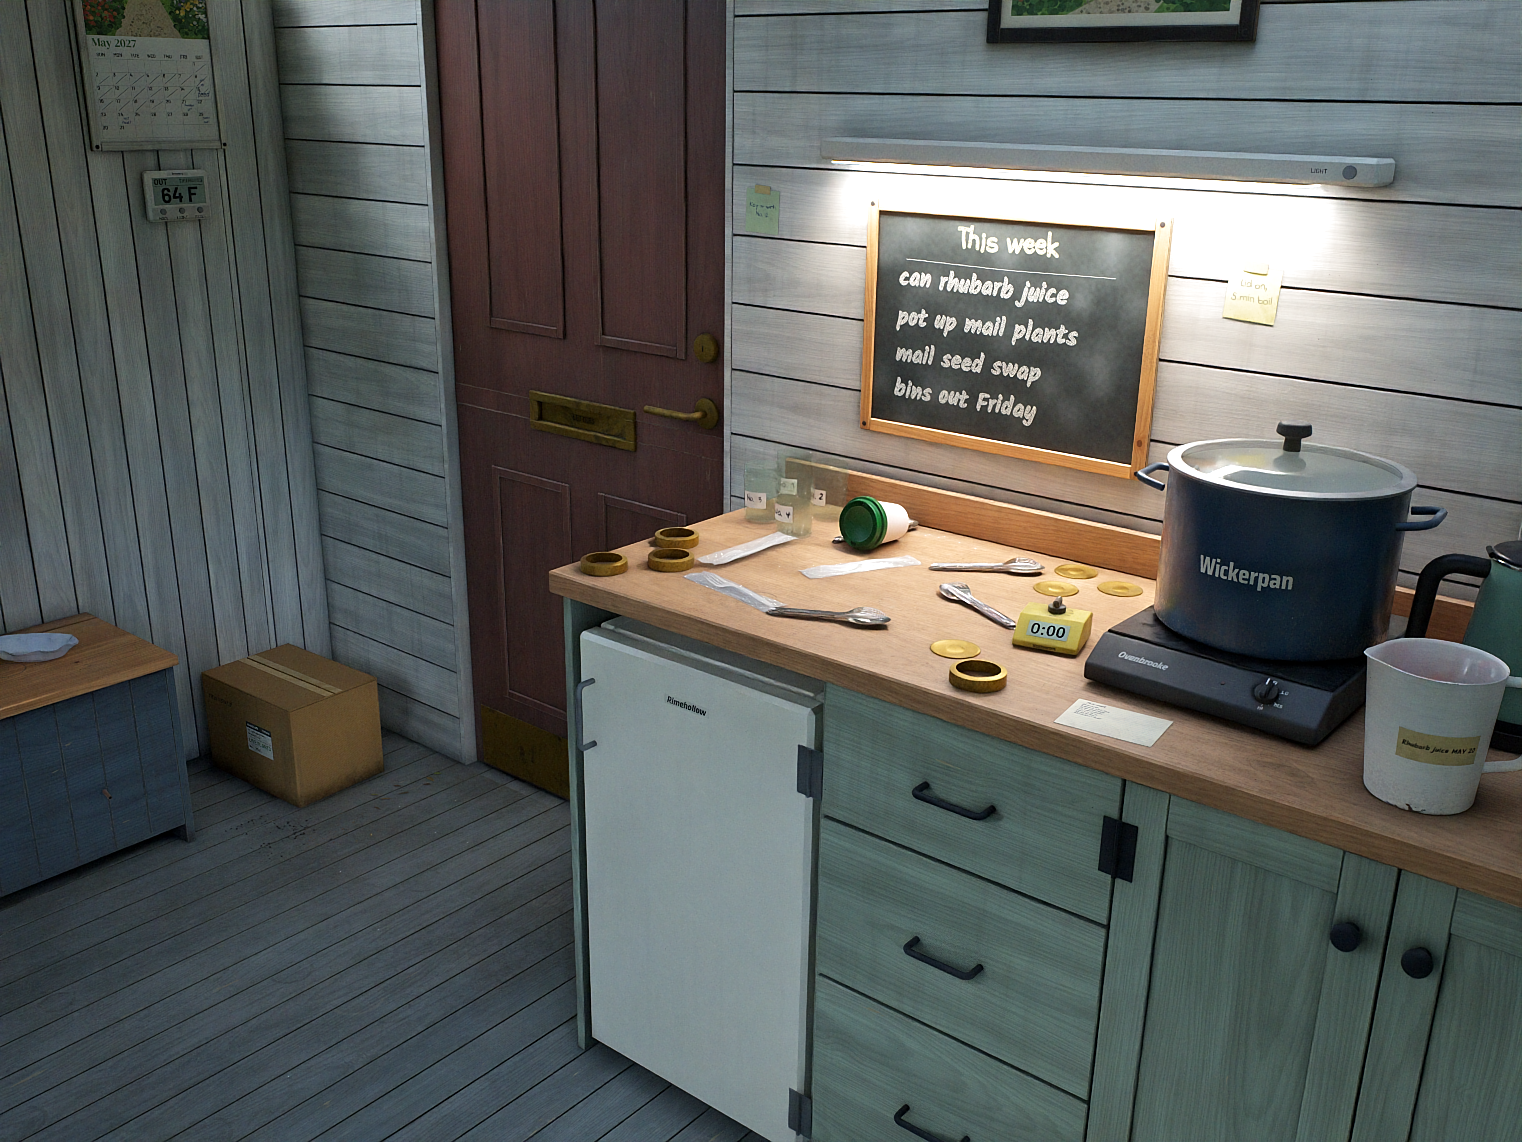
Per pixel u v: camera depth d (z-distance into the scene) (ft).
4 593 10.217
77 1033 8.329
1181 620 5.880
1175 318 6.902
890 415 8.085
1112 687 5.916
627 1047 7.950
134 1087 7.890
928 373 7.852
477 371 10.510
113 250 10.288
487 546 10.953
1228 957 5.342
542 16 9.207
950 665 6.116
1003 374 7.553
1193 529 5.744
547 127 9.427
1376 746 4.976
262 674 11.322
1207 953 5.396
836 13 7.738
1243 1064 5.416
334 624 12.462
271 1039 8.304
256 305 11.271
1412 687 4.784
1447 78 5.902
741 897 7.033
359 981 8.854
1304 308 6.501
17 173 9.663
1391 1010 4.956
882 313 7.947
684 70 8.560
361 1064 8.105
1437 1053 4.912
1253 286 6.621
